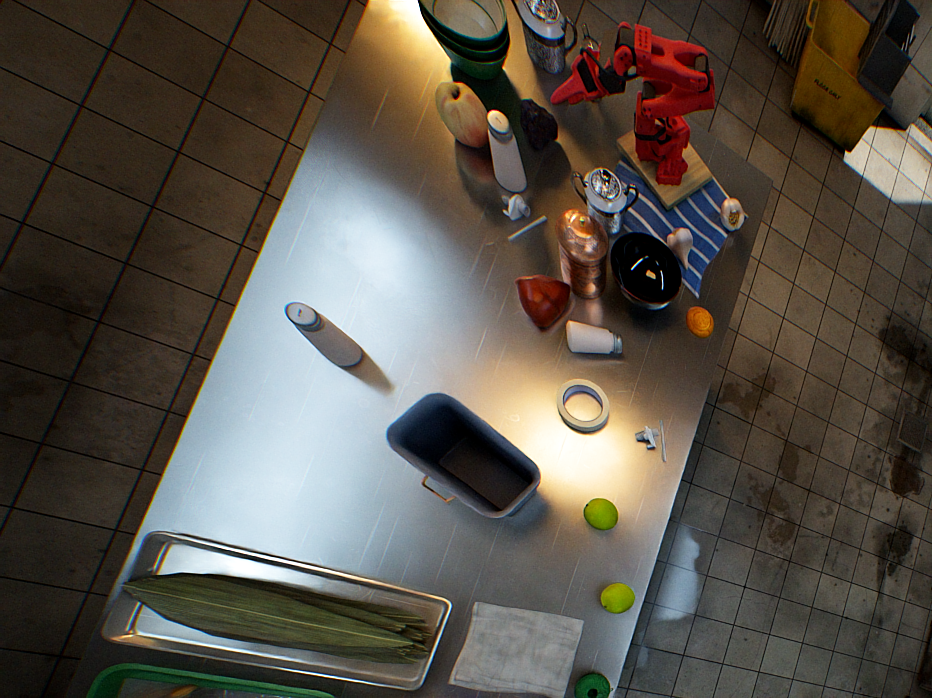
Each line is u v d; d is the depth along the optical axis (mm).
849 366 2057
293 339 669
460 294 754
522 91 785
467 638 766
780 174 1890
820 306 1986
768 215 1871
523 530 801
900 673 2225
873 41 1674
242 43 1213
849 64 1843
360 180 697
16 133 1058
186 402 1184
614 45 666
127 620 603
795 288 1932
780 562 1931
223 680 630
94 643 594
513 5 741
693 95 724
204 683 636
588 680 807
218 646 642
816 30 1759
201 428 631
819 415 1996
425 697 746
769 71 1859
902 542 2211
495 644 783
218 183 1199
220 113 1198
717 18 1761
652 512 896
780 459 1920
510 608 788
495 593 785
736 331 1824
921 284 2226
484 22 722
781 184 1893
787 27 1773
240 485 649
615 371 861
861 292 2076
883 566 2165
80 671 590
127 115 1130
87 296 1109
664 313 897
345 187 690
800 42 1804
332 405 689
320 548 687
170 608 596
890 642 2194
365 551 710
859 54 1790
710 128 1760
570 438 830
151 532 601
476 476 766
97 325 1117
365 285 702
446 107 690
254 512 655
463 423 692
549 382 813
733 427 1827
